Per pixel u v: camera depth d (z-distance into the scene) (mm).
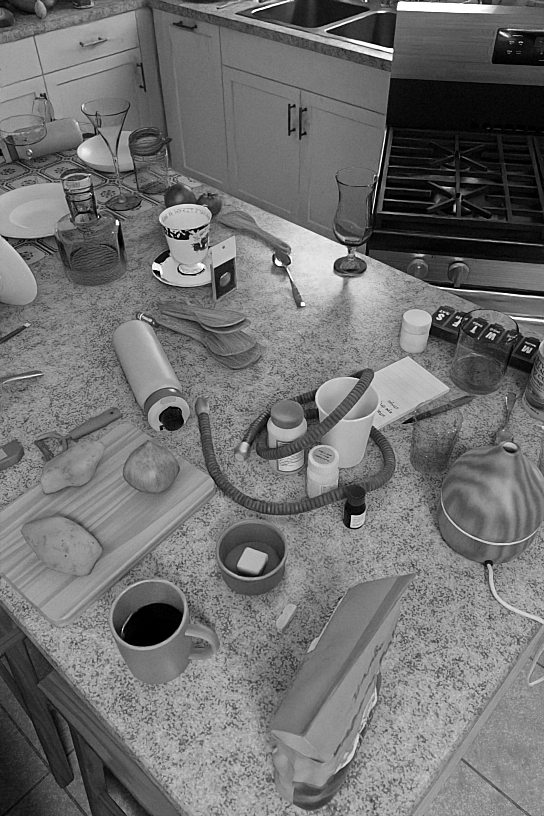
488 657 767
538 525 812
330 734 536
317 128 2699
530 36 1649
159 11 2981
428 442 1009
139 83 3148
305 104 2667
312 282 1322
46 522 828
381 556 865
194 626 710
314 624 798
